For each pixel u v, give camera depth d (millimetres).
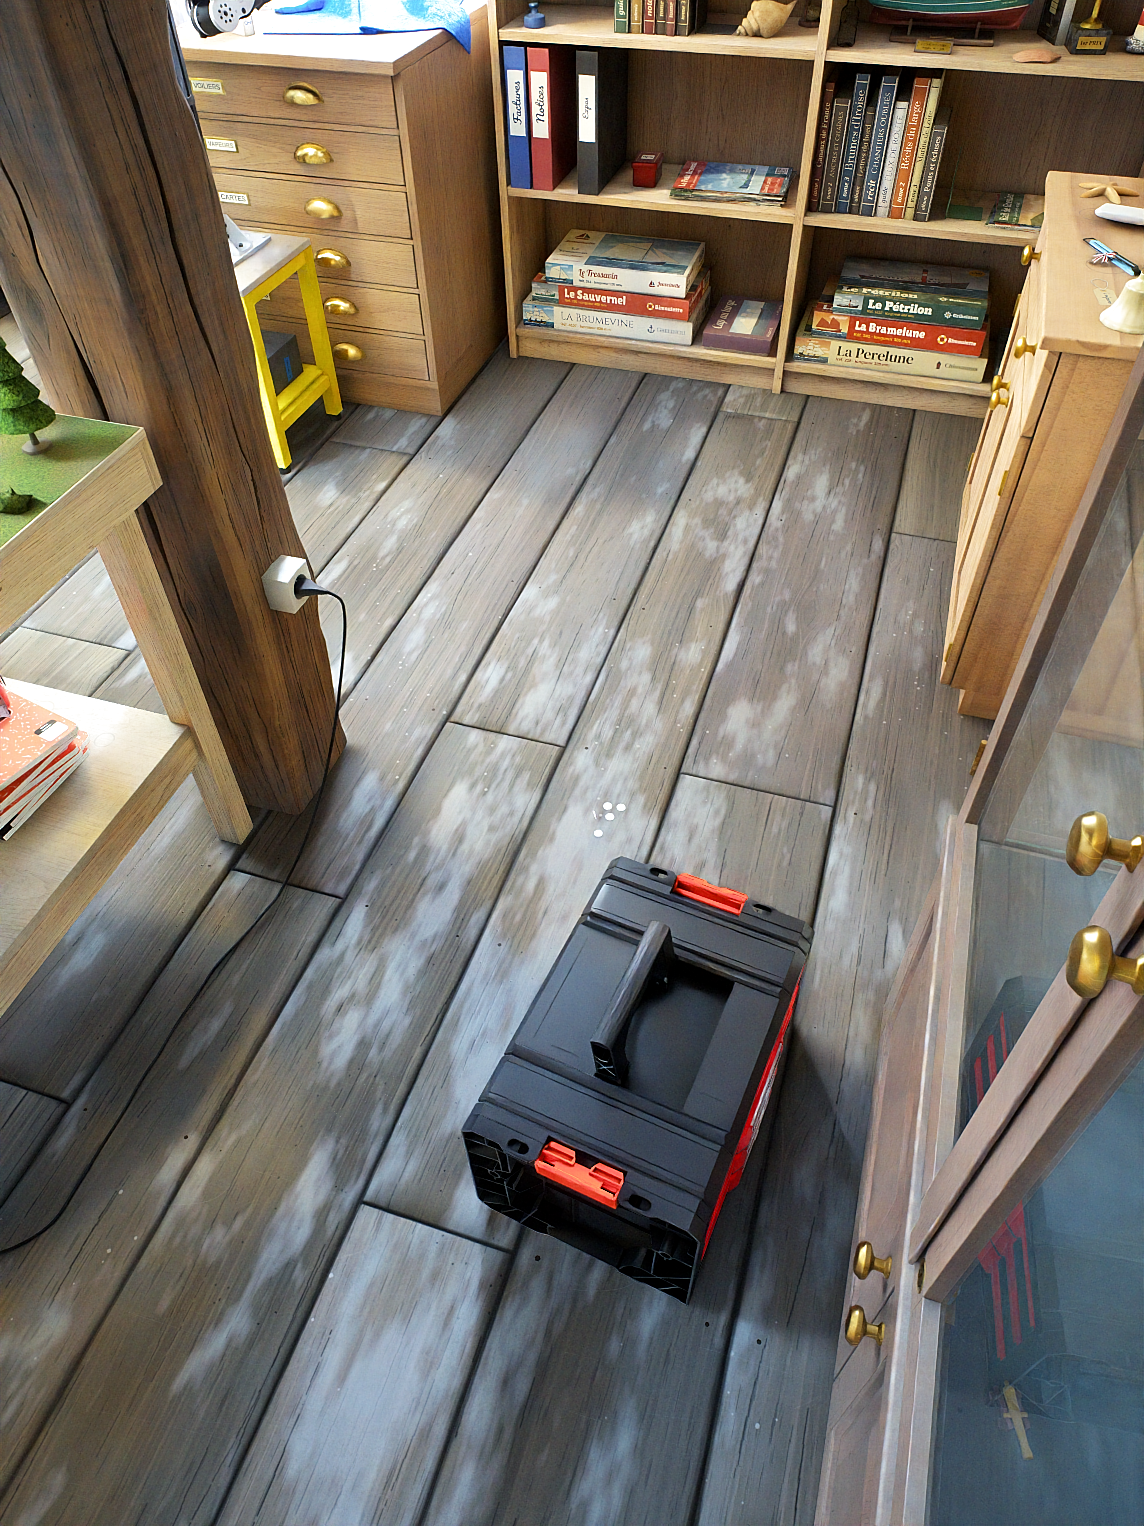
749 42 2401
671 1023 1364
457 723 2061
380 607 2309
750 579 2357
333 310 2701
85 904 1494
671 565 2398
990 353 2894
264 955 1695
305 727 1840
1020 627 1861
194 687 1615
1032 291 1921
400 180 2436
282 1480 1207
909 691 2097
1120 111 2491
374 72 2253
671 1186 1187
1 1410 1259
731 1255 1368
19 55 1051
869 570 2373
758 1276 1350
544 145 2670
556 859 1821
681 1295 1329
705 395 2939
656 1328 1311
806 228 2704
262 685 1679
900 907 1740
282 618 1683
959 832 1150
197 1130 1496
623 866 1497
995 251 2783
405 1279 1354
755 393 2942
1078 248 1710
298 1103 1520
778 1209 1407
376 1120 1501
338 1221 1405
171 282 1269
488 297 2992
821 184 2591
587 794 1923
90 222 1163
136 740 1618
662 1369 1279
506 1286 1348
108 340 1271
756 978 1373
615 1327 1312
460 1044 1582
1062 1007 580
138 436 1316
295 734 1811
